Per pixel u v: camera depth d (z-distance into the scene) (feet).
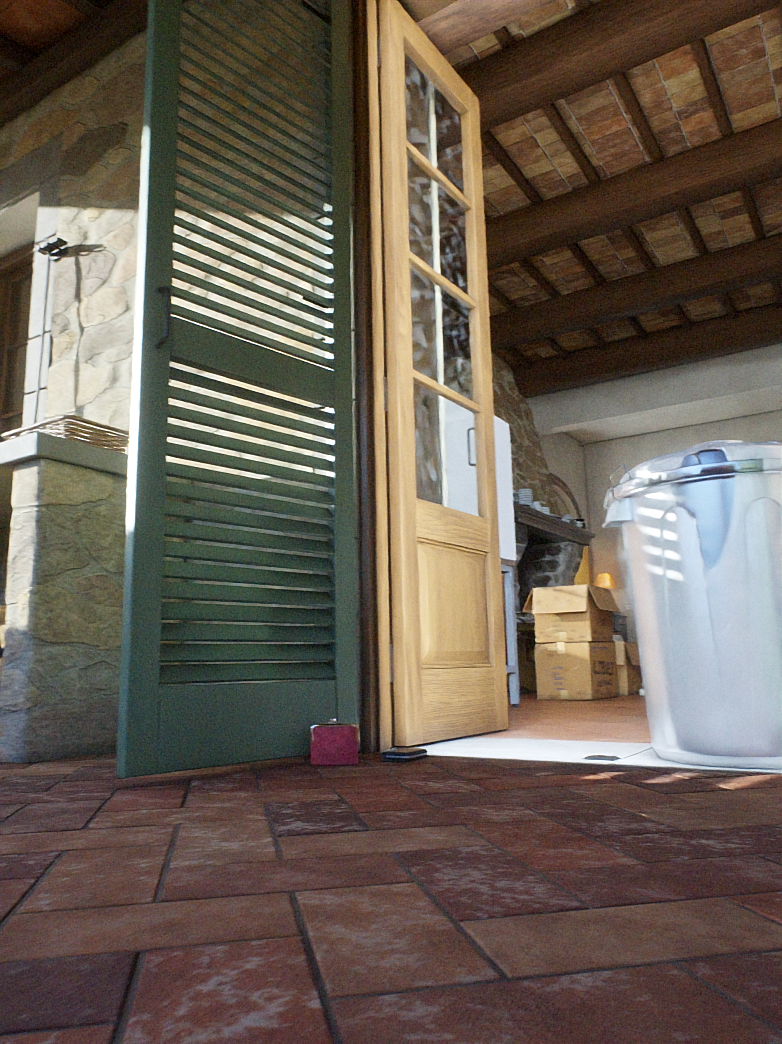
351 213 7.908
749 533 5.579
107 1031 1.683
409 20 8.939
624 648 17.002
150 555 5.483
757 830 3.513
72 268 10.567
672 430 41.228
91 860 3.212
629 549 6.362
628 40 13.765
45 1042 1.639
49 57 11.205
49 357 10.590
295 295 8.199
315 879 2.851
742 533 5.573
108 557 7.622
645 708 12.337
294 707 6.209
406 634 7.335
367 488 7.361
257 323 6.507
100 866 3.111
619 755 6.356
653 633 5.997
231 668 5.914
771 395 36.350
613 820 3.787
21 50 11.567
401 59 8.659
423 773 5.537
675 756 5.797
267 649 6.175
